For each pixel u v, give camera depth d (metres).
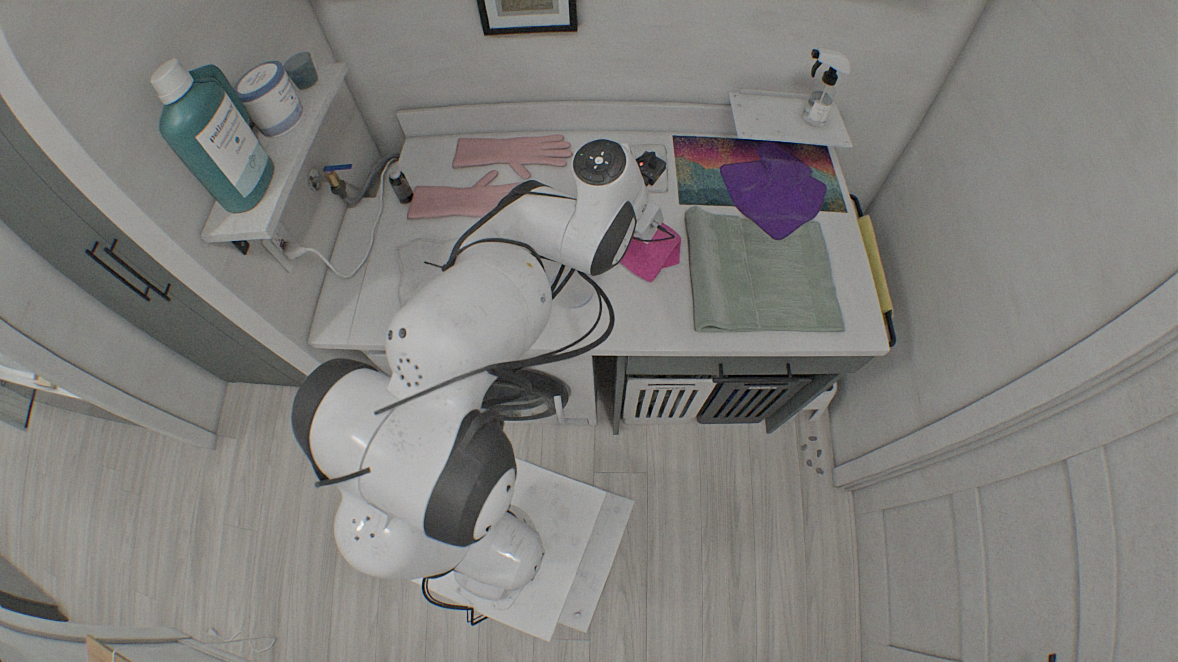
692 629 1.519
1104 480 0.606
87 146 0.419
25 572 1.369
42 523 1.533
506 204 0.649
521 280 0.460
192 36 0.577
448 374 0.386
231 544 1.617
